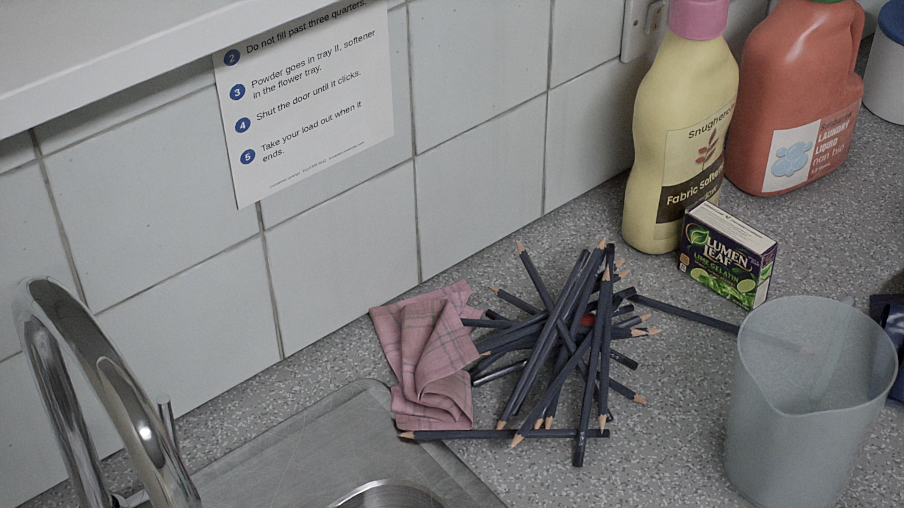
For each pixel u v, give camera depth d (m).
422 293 1.172
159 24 0.579
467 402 1.049
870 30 1.469
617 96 1.216
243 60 0.894
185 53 0.589
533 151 1.178
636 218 1.180
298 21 0.907
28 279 0.697
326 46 0.937
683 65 1.076
